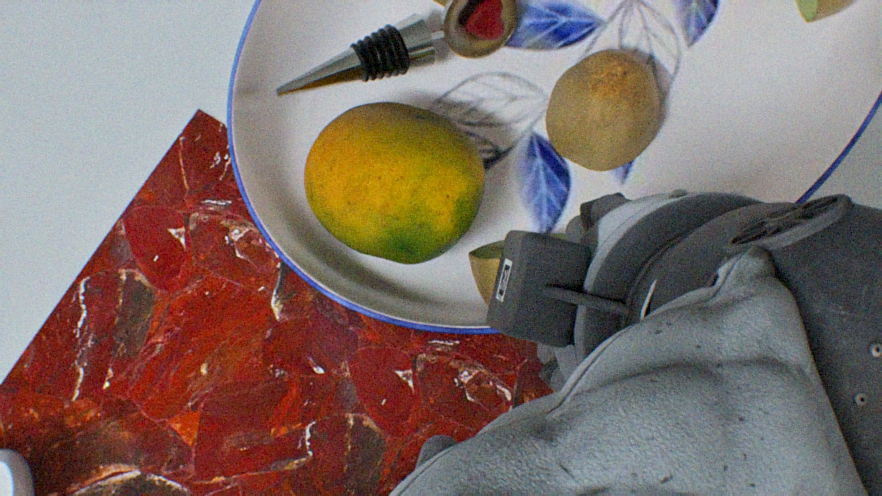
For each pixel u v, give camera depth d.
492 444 0.273
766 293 0.318
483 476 0.264
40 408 0.690
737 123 0.741
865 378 0.323
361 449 0.692
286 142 0.715
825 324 0.327
